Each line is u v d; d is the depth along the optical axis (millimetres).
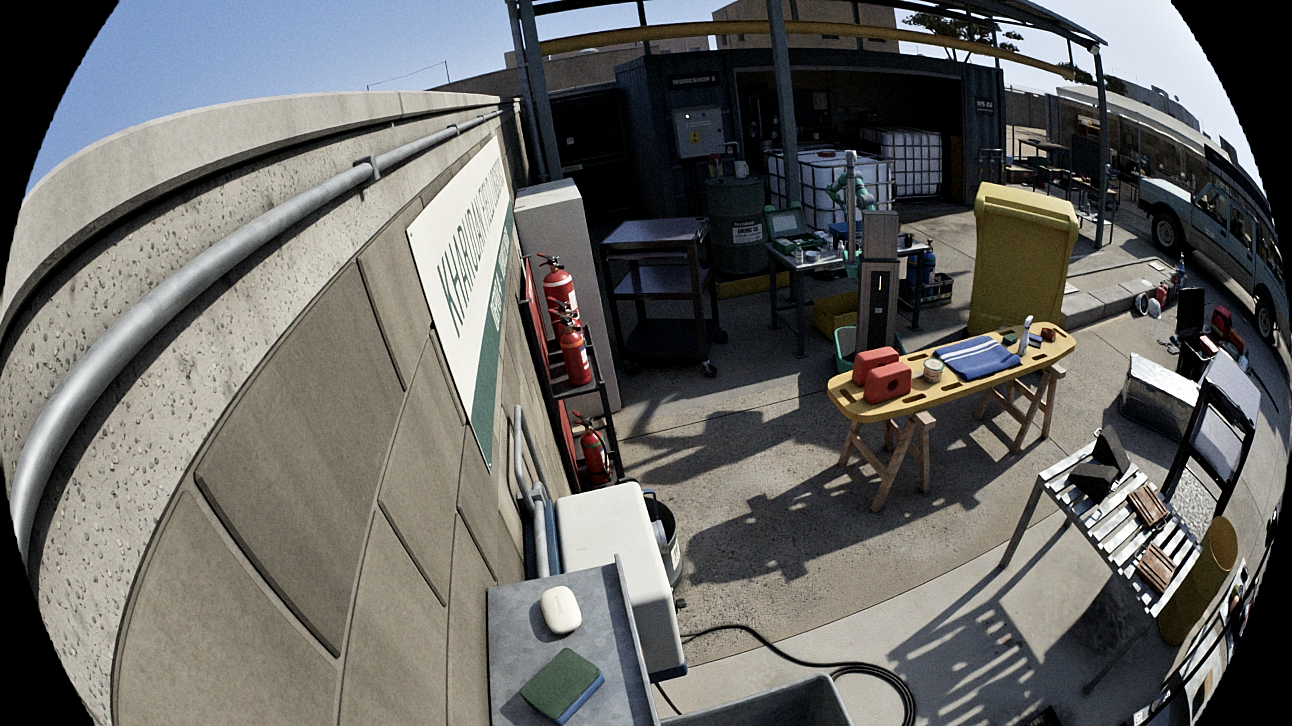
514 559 1048
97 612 93
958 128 7717
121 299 162
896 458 2436
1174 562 1109
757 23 3985
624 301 5341
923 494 2630
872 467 2888
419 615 498
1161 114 5938
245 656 208
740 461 3125
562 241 3057
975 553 2212
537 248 3047
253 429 294
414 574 522
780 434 3277
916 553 2315
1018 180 8564
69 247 99
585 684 585
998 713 1466
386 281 644
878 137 7011
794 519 2673
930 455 2871
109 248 147
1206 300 3761
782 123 3987
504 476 1179
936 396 2316
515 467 1192
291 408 355
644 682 591
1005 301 3266
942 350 2585
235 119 255
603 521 1244
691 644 2143
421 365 745
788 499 2802
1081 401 2940
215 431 253
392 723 347
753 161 7439
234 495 253
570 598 717
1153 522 1299
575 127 7174
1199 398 1388
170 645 145
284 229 348
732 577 2427
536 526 1184
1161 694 965
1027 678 1544
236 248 263
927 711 1607
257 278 325
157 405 191
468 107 1655
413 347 717
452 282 1033
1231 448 1277
